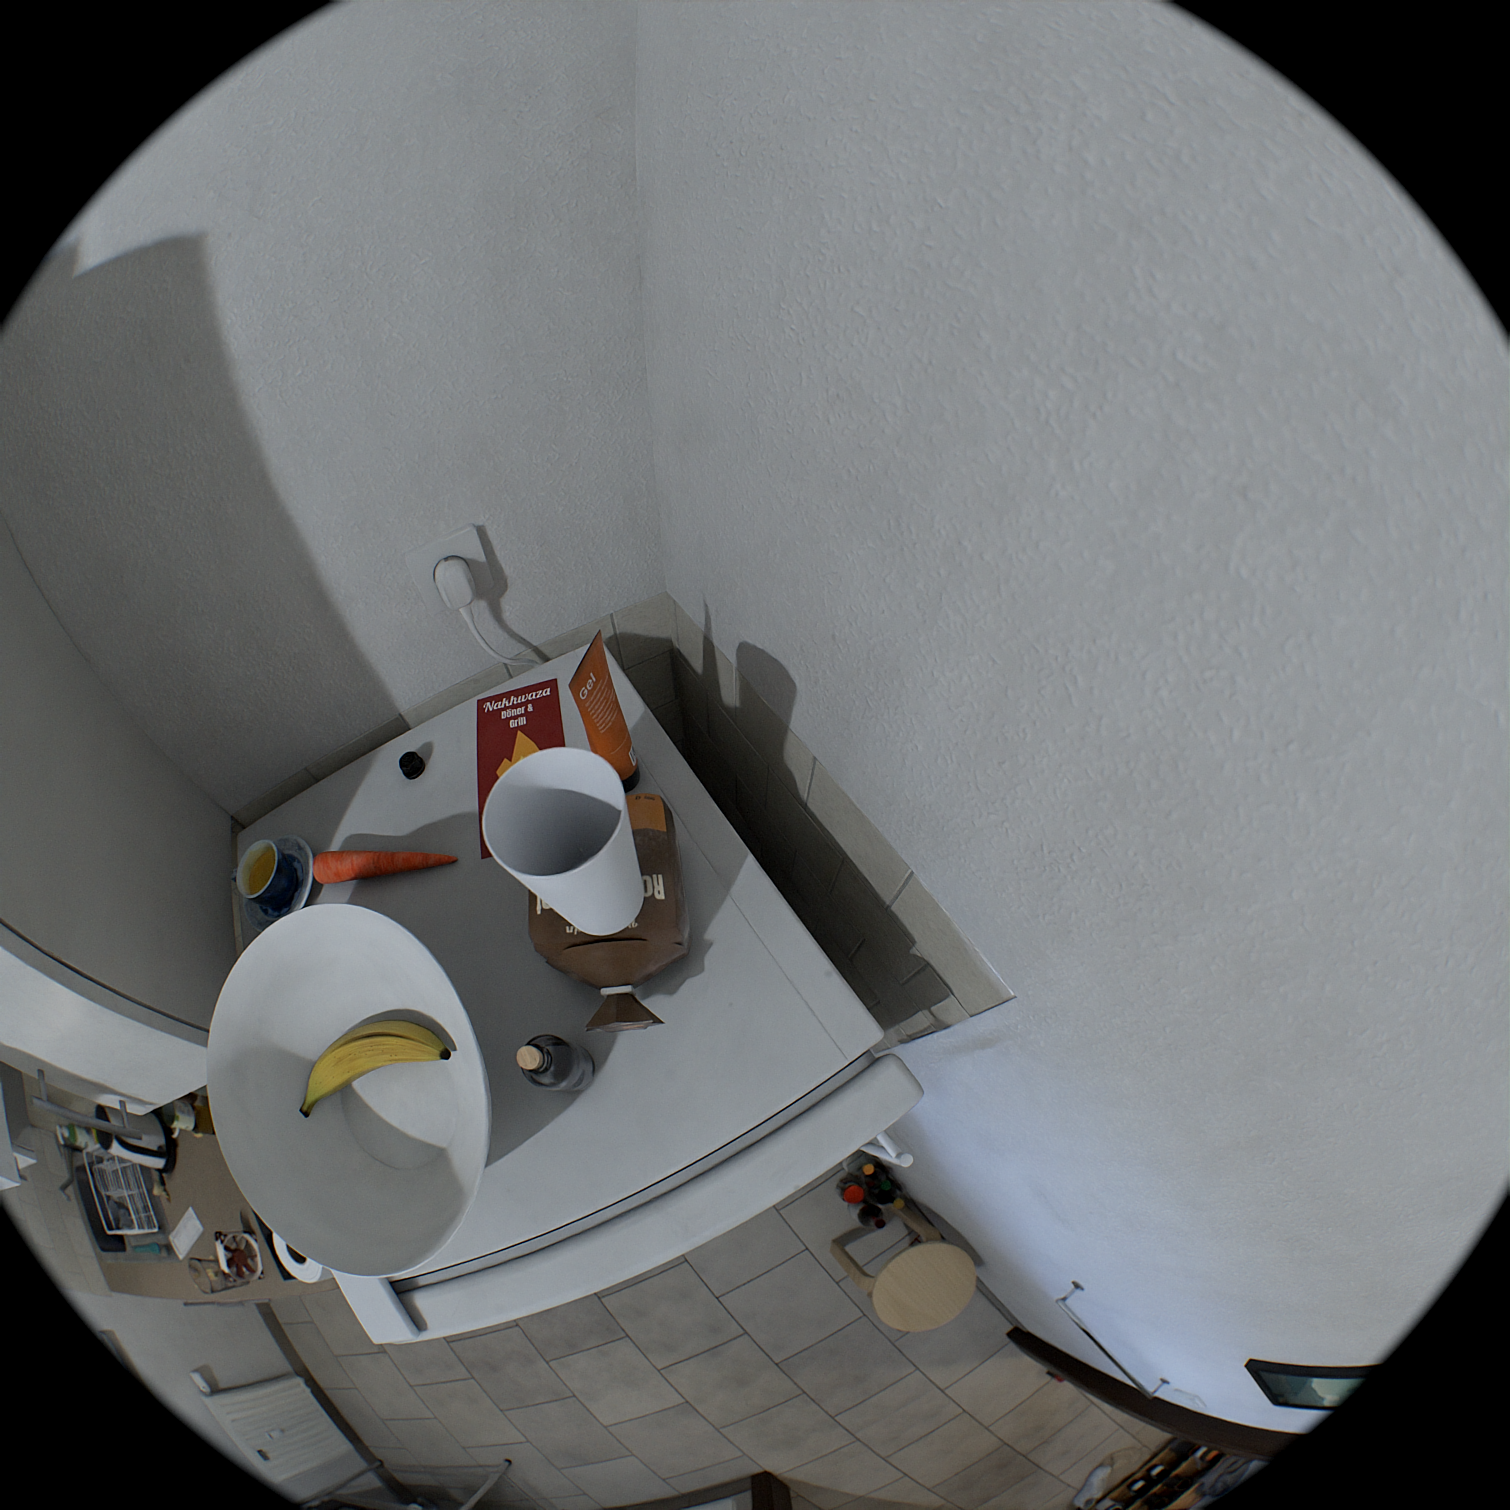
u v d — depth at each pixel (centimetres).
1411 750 8.7
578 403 43.4
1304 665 12.6
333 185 13.4
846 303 22.5
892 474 27.6
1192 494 14.1
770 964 41.9
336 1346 67.9
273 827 46.5
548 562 55.4
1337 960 13.3
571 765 28.6
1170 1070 25.4
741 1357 97.8
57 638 17.5
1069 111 6.1
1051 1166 44.7
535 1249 28.1
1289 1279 11.7
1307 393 7.6
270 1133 23.9
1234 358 9.4
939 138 11.2
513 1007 38.7
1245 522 12.6
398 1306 20.6
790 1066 37.1
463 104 13.2
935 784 38.4
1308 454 8.9
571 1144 32.7
